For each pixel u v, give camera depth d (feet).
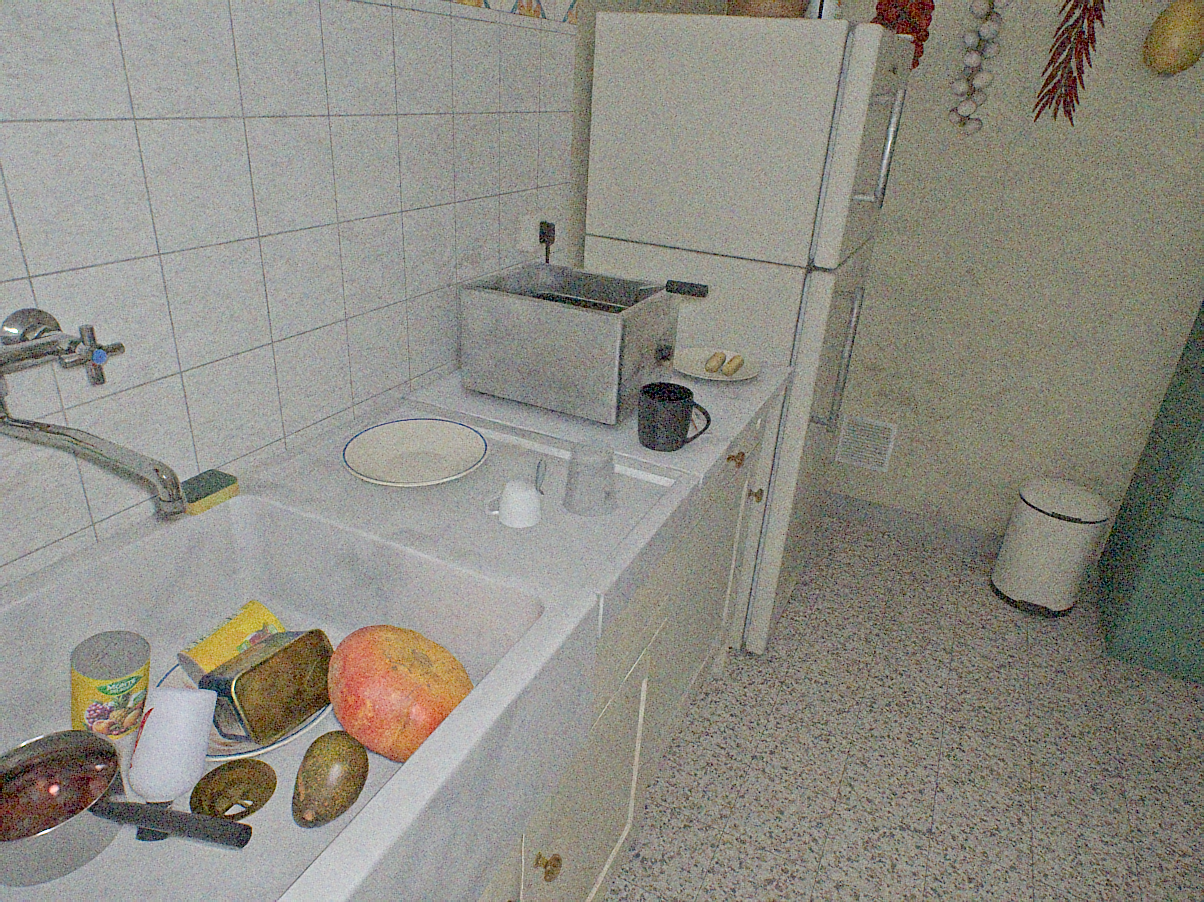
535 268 5.067
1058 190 7.334
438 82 4.309
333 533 3.358
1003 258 7.738
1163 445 7.176
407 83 4.094
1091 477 8.123
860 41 4.867
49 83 2.586
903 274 8.192
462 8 4.342
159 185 3.010
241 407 3.621
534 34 5.027
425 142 4.331
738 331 5.906
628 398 4.409
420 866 2.163
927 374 8.457
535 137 5.329
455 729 2.343
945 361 8.328
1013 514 8.012
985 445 8.466
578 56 5.641
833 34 4.916
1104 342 7.626
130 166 2.892
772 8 5.375
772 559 6.506
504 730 2.464
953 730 6.439
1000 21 6.834
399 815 2.064
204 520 3.387
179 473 3.402
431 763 2.223
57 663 2.916
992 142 7.422
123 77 2.794
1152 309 7.357
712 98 5.372
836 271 5.574
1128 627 7.052
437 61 4.261
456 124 4.536
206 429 3.475
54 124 2.628
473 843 2.456
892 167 7.869
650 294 4.837
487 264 5.172
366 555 3.312
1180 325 7.308
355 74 3.760
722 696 6.630
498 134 4.934
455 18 4.310
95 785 2.751
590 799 3.920
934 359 8.369
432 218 4.543
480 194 4.913
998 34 7.098
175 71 2.960
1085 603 8.210
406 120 4.153
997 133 7.378
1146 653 7.258
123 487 3.178
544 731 2.789
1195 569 6.638
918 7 6.837
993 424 8.351
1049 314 7.743
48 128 2.615
